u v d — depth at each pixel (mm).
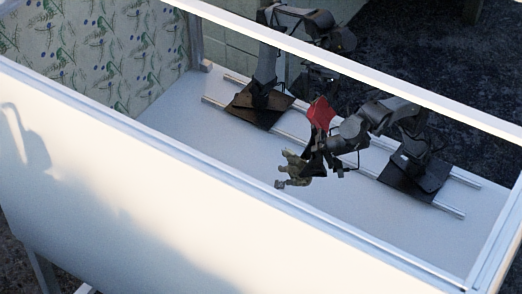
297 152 2570
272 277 1570
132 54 2501
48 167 1848
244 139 2612
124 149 1572
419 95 1594
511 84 3928
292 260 1479
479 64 4040
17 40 2001
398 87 1612
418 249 2288
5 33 1952
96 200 1814
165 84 2768
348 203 2413
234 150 2575
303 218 1382
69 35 2179
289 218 1388
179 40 2729
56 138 1719
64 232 2068
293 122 2672
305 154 2015
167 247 1761
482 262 1315
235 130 2643
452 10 4380
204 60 2854
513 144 3623
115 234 1882
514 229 1366
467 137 3655
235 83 2808
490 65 4035
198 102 2743
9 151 1919
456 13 4360
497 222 1377
